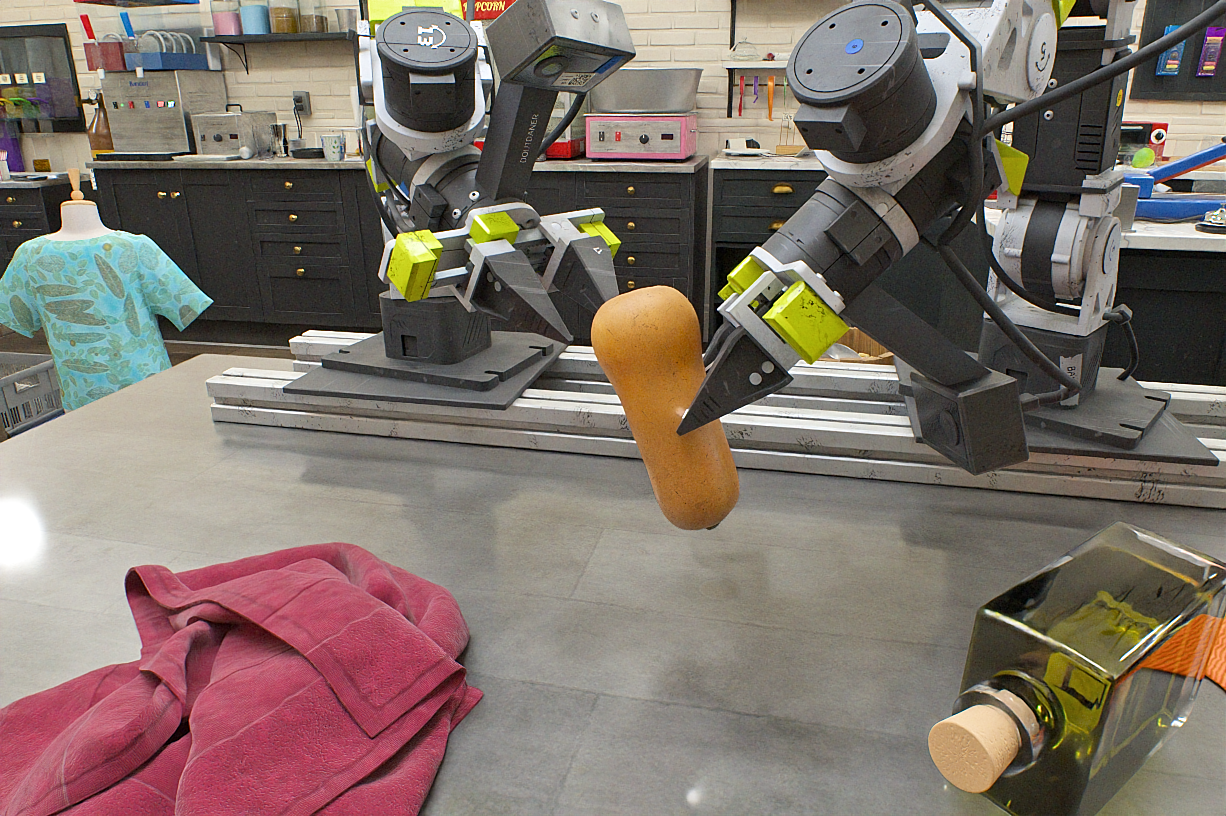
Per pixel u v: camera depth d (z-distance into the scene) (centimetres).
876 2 35.8
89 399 177.0
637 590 50.4
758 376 39.4
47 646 45.1
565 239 50.1
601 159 361.8
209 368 91.1
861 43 35.3
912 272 341.8
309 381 72.7
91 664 43.7
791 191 337.7
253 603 40.5
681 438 42.3
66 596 49.7
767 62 348.5
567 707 40.8
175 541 55.9
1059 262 59.0
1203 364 179.4
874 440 63.2
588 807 35.0
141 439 72.4
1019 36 38.9
